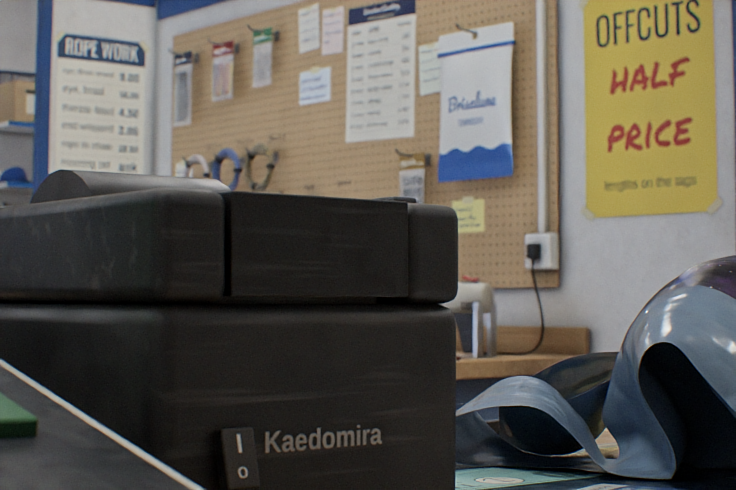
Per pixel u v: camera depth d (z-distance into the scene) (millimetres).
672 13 3241
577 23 3473
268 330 500
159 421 472
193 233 480
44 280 534
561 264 3499
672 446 707
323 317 517
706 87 3165
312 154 4247
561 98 3510
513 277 3597
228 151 4460
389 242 539
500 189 3640
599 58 3414
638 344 699
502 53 3564
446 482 556
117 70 4881
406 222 545
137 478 377
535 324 3562
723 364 660
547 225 3507
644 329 701
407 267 545
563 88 3506
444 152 3718
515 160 3601
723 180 3127
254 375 495
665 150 3253
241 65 4545
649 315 711
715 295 713
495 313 3366
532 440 831
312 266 514
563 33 3508
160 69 4966
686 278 743
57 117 4723
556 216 3489
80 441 400
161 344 473
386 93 3992
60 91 4732
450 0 3798
